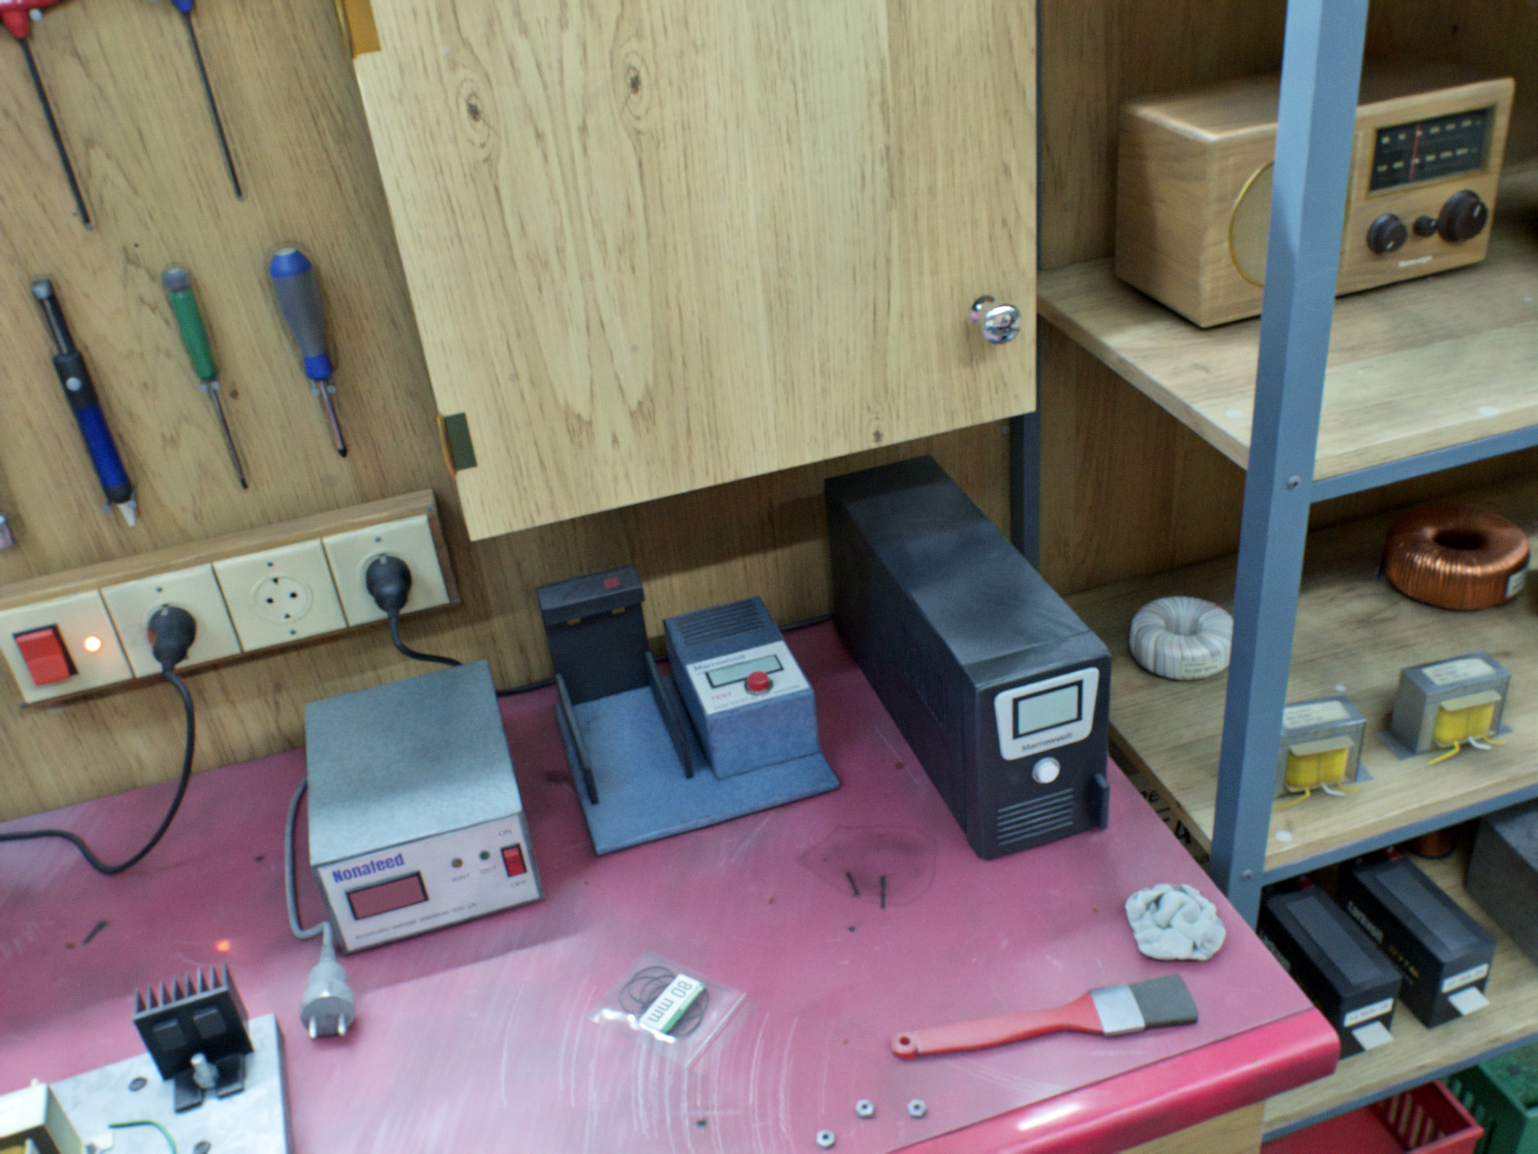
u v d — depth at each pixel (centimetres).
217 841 115.3
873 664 121.4
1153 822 106.8
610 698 124.7
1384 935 138.5
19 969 105.1
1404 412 94.9
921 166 91.9
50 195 97.4
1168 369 103.9
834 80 87.4
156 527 111.5
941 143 91.5
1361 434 92.9
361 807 102.5
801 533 129.8
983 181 93.7
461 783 103.7
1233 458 95.0
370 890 99.8
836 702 123.1
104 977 103.6
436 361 88.8
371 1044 96.0
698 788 113.4
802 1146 86.1
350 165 102.4
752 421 97.6
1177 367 104.0
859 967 97.6
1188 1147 95.8
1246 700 100.4
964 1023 91.4
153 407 106.8
